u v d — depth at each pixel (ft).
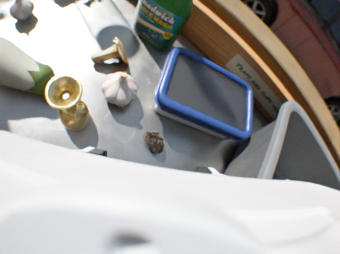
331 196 0.177
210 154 1.046
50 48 0.861
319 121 1.241
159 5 0.826
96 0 1.083
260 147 0.825
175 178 0.216
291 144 0.972
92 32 0.994
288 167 1.115
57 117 0.788
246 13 1.228
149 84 1.032
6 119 0.674
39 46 0.837
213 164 1.035
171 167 0.935
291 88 1.253
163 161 0.929
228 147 1.112
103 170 0.194
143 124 0.948
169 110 0.842
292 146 0.977
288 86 1.262
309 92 1.269
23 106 0.728
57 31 0.905
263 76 1.088
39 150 0.200
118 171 0.203
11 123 0.681
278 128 0.683
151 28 0.991
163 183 0.193
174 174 0.231
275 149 0.632
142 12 0.933
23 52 0.641
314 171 0.978
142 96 0.993
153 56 1.104
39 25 0.866
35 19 0.864
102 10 1.073
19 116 0.707
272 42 1.237
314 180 1.026
